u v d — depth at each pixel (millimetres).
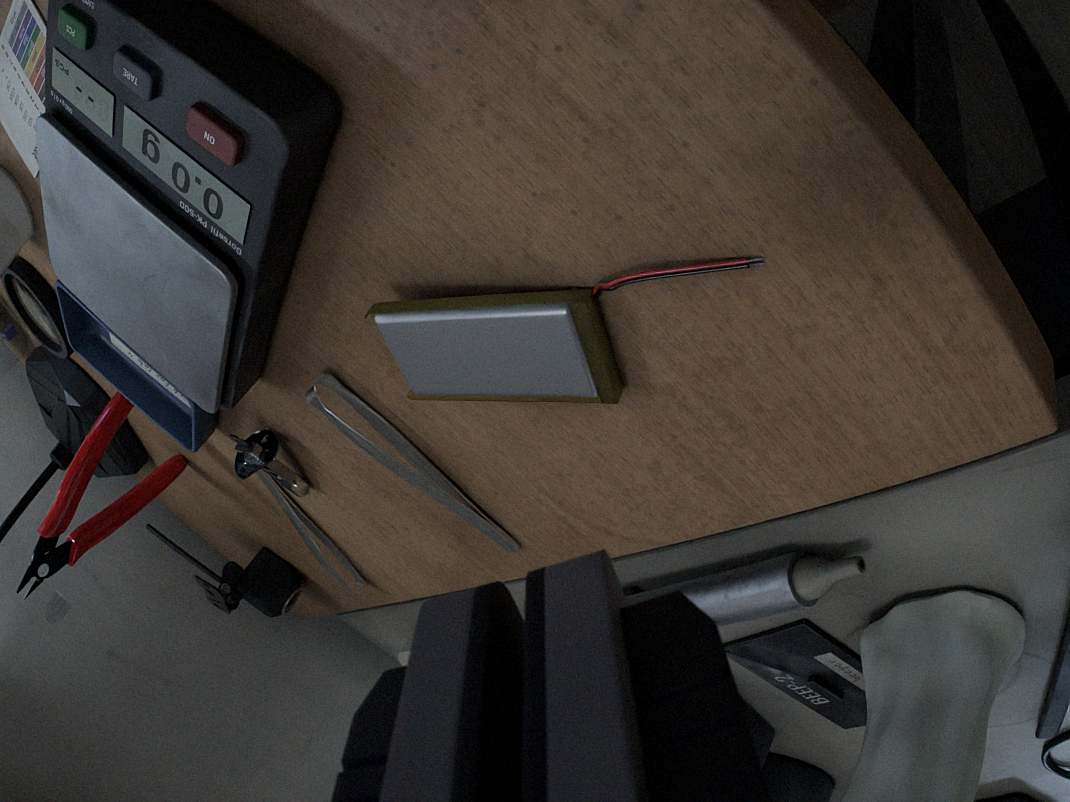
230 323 191
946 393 130
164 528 521
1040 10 546
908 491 180
